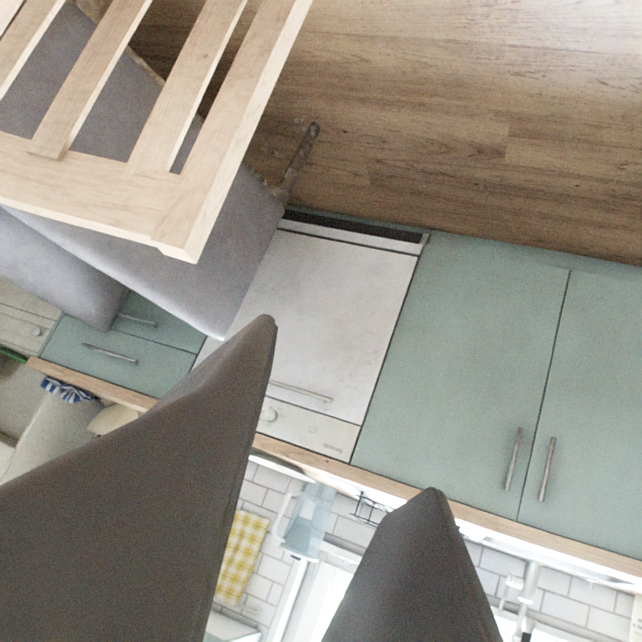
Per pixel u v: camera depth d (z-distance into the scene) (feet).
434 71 4.118
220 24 1.844
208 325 4.188
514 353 4.987
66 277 5.217
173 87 1.784
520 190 4.975
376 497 5.351
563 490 4.386
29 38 1.929
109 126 3.576
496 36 3.663
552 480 4.438
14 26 1.957
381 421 4.959
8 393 8.263
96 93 1.833
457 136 4.644
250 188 4.471
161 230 1.573
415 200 5.666
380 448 4.851
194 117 4.130
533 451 4.572
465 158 4.850
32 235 4.855
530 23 3.482
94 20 3.543
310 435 5.027
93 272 5.389
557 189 4.793
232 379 0.179
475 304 5.289
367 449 4.871
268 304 5.796
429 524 0.278
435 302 5.389
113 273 3.656
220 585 6.244
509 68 3.857
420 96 4.389
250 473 6.992
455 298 5.363
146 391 5.626
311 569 6.714
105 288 5.565
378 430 4.927
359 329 5.430
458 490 4.558
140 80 3.746
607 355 4.800
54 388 6.233
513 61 3.792
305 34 4.230
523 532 4.262
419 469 4.700
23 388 8.244
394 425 4.917
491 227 5.632
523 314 5.139
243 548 6.353
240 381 0.182
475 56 3.869
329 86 4.643
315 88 4.723
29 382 8.271
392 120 4.743
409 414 4.934
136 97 3.722
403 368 5.145
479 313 5.237
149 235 1.587
